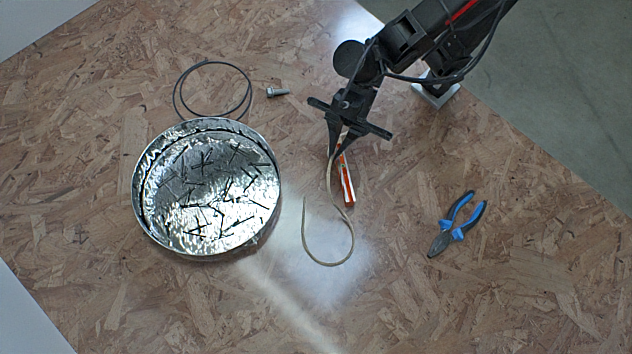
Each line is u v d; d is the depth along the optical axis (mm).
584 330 847
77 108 960
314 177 932
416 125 993
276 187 915
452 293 859
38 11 973
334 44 1063
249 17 1078
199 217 882
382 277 862
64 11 1021
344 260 864
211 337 804
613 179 1919
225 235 864
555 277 882
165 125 957
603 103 2064
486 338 831
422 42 726
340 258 871
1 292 723
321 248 877
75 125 945
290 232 885
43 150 919
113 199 889
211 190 904
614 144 1985
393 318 835
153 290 829
